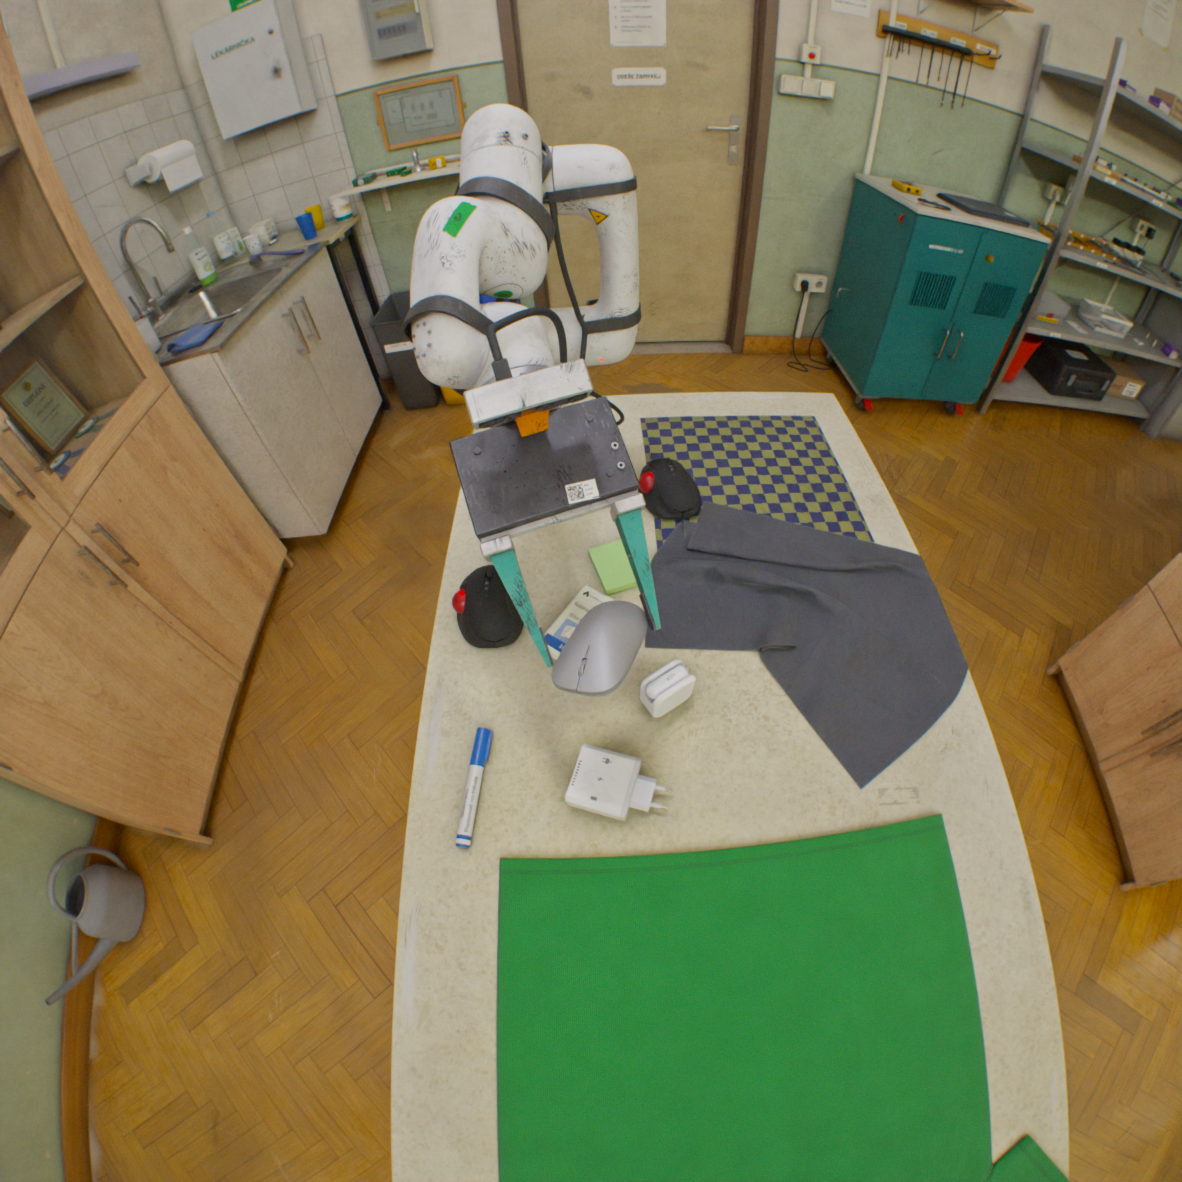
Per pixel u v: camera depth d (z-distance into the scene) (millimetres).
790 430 872
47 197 545
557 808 518
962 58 1103
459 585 701
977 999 350
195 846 1092
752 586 672
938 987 366
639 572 409
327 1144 669
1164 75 831
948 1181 234
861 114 1417
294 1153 640
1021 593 1461
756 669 604
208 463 1212
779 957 409
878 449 1909
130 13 709
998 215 1297
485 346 378
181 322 1311
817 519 743
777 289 2087
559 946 429
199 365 1056
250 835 1124
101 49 688
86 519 802
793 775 524
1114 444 1956
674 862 474
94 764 766
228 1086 718
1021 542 1593
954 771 505
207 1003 842
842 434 865
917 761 518
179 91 1096
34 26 411
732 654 619
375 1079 784
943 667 583
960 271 1438
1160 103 788
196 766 1086
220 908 998
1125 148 1204
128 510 926
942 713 547
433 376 384
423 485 1886
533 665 623
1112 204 1448
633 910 448
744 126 1583
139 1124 584
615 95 1498
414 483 1896
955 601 1462
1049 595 1447
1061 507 1693
